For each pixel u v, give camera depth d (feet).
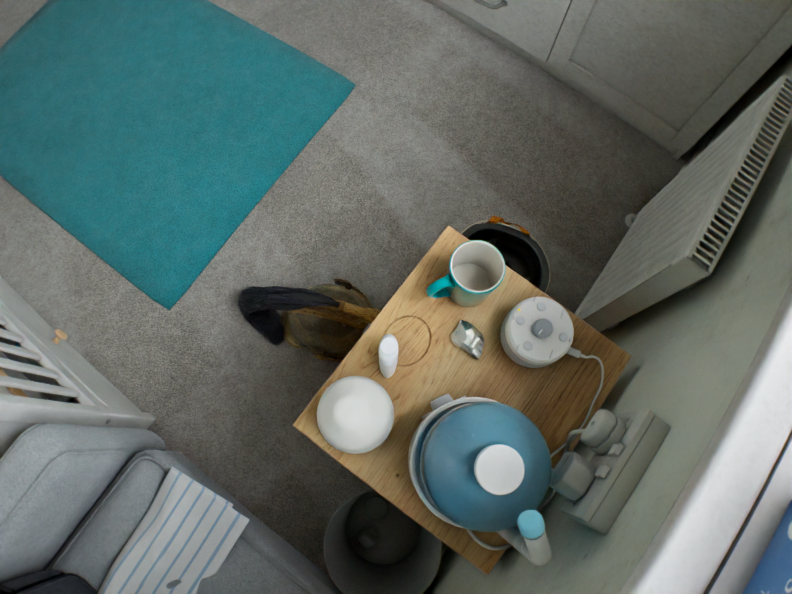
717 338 2.033
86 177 4.870
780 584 1.050
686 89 4.176
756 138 2.435
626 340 3.227
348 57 5.239
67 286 4.634
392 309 2.743
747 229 2.455
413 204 4.839
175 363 4.469
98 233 4.726
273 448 4.304
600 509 1.840
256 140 4.962
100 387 4.008
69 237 4.752
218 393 4.410
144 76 5.153
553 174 4.926
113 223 4.751
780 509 1.189
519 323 2.501
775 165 2.608
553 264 4.706
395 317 2.733
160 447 3.566
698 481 1.224
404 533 4.134
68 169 4.893
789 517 1.161
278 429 4.342
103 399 3.804
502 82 5.176
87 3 5.419
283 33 5.317
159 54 5.222
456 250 2.491
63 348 4.164
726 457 1.222
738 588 1.144
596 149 4.998
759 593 1.091
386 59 5.234
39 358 3.641
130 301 4.602
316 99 5.075
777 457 1.241
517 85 5.169
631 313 3.038
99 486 2.890
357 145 4.986
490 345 2.699
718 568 1.173
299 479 4.245
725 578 1.151
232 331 4.542
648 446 1.895
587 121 5.075
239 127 4.998
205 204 4.798
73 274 4.662
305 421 2.601
